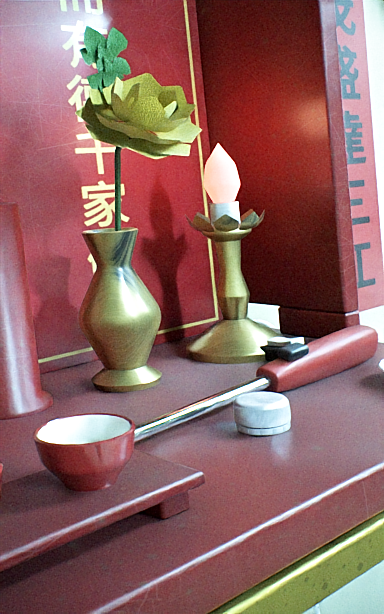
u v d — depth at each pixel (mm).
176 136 500
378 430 417
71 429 345
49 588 277
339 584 341
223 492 350
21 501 315
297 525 328
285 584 317
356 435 412
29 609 264
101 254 520
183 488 326
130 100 470
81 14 602
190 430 436
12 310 480
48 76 583
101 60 490
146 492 316
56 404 502
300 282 646
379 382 507
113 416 344
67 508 305
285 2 614
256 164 661
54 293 589
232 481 361
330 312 630
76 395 520
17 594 274
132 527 321
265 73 639
